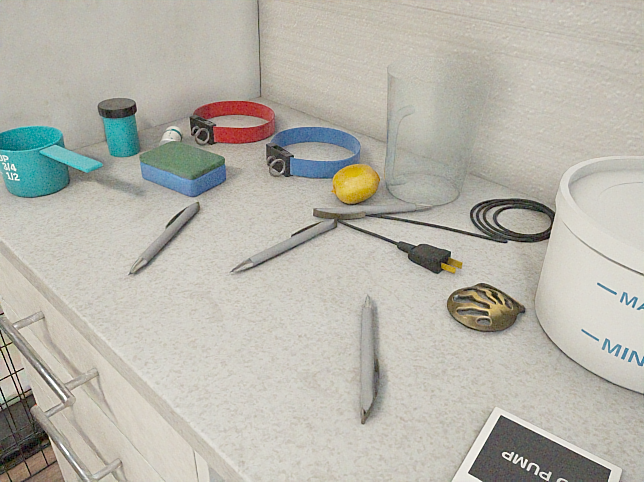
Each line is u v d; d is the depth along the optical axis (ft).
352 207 2.125
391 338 1.582
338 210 2.110
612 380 1.442
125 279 1.782
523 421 1.324
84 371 2.043
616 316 1.359
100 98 2.598
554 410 1.379
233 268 1.807
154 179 2.322
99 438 2.297
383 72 2.631
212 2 2.827
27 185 2.174
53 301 1.774
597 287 1.373
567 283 1.467
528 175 2.315
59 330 2.073
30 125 2.418
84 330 1.648
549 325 1.575
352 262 1.892
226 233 2.027
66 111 2.507
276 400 1.384
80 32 2.416
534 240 2.021
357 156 2.468
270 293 1.740
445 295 1.753
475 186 2.392
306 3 2.800
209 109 2.954
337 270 1.851
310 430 1.311
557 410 1.379
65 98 2.481
